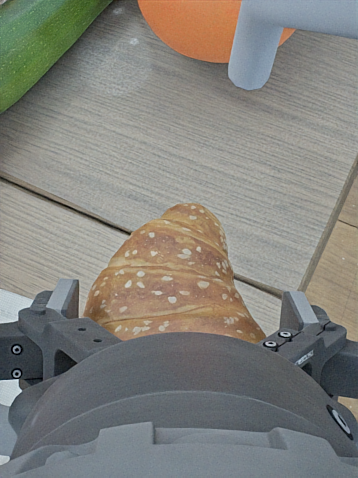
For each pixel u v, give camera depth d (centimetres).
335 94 43.7
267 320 38.9
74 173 43.3
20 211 42.7
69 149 43.9
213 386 12.9
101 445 8.8
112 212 42.1
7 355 22.9
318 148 42.4
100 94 45.2
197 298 27.4
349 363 22.9
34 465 9.1
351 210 127.0
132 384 13.2
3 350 22.8
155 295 27.3
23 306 40.3
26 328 22.8
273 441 9.6
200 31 37.9
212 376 13.3
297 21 10.5
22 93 43.6
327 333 23.1
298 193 41.5
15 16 42.2
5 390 38.7
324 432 12.7
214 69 45.1
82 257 41.2
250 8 11.0
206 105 44.2
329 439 12.6
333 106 43.4
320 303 121.4
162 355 14.2
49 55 43.6
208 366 13.7
